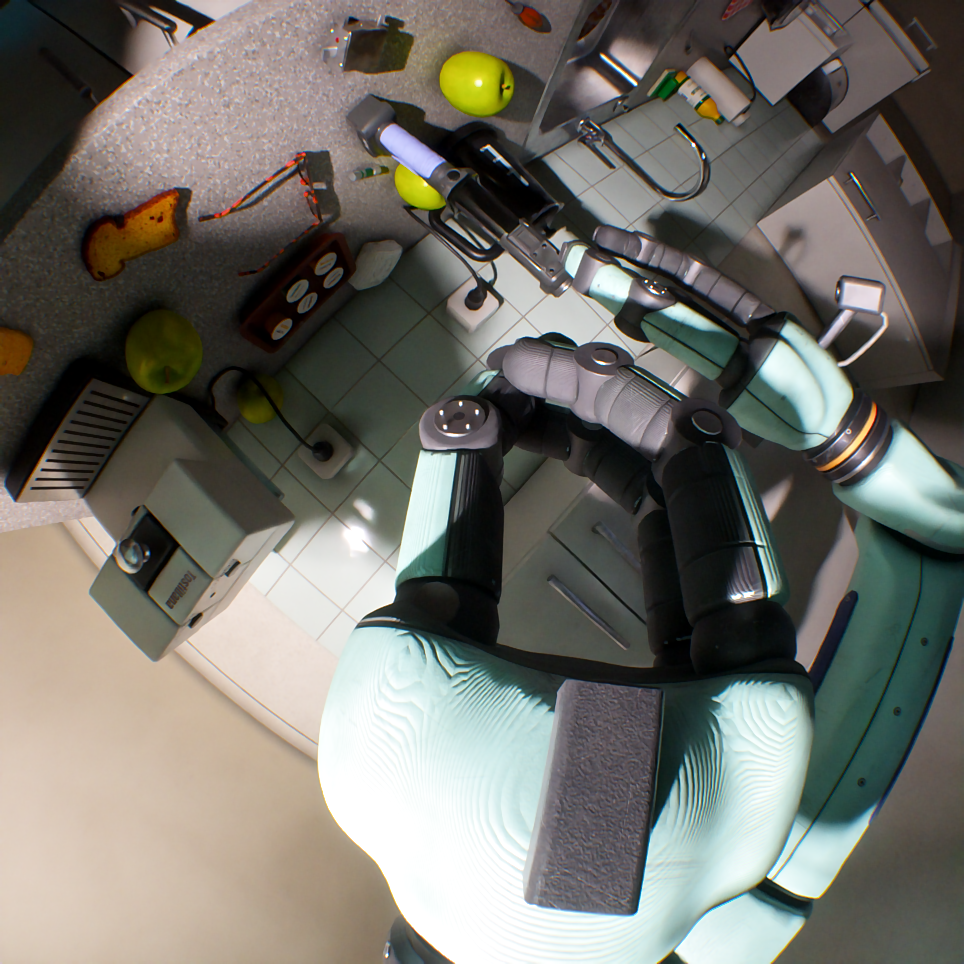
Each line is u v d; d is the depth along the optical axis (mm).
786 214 869
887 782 110
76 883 179
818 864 101
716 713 55
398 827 52
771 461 612
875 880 434
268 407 632
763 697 54
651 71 669
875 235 708
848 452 173
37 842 176
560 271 376
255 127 241
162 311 308
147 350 291
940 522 139
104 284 233
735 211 955
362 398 765
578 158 832
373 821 54
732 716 55
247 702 741
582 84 698
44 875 152
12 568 410
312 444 702
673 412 106
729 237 950
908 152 1379
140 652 599
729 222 950
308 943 348
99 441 324
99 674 468
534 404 145
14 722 259
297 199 380
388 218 591
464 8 253
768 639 66
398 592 96
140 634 293
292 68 209
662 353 741
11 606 368
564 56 444
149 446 379
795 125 1038
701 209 924
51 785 251
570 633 541
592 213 849
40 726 296
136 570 271
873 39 561
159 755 459
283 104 240
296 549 752
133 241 224
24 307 165
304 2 152
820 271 929
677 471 100
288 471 740
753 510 85
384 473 785
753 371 171
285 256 458
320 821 622
